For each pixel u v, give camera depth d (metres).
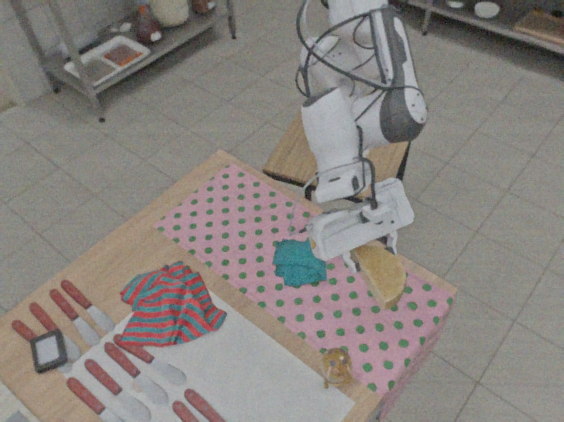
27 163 2.755
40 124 2.973
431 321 1.102
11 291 2.214
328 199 0.804
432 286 1.162
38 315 1.140
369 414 0.981
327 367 0.948
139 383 1.034
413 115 0.813
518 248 2.257
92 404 1.002
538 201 2.432
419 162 2.640
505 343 1.966
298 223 1.299
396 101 0.810
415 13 3.640
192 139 2.831
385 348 1.067
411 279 1.176
